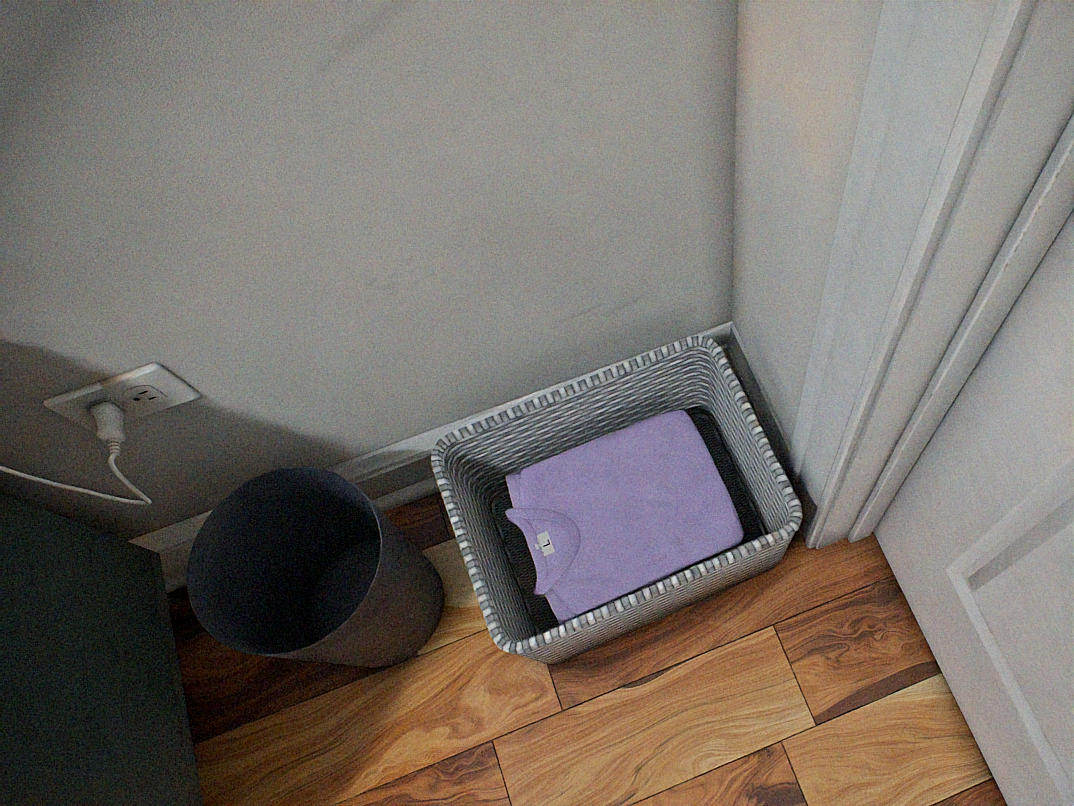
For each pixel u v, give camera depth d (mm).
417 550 1053
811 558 1141
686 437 1082
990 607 838
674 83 707
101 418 775
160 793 851
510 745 1064
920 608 1060
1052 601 701
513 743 1065
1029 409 617
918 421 745
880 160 490
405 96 617
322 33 550
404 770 1056
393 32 568
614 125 723
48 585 805
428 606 1055
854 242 572
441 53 597
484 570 968
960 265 513
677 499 1062
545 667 1097
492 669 1097
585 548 1045
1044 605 718
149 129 563
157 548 1055
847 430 761
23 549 790
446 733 1070
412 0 553
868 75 456
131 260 654
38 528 821
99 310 687
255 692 1092
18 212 581
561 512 1063
